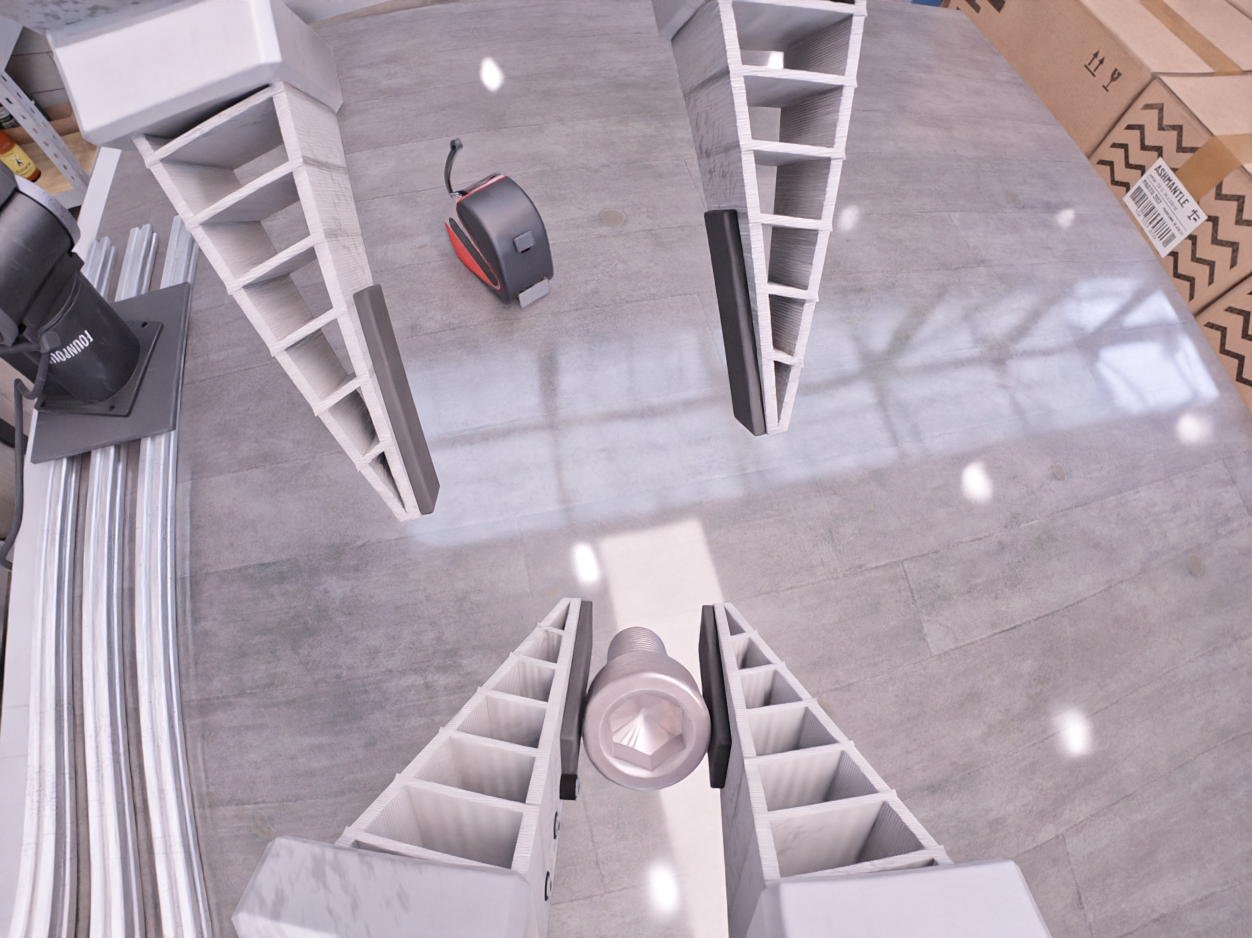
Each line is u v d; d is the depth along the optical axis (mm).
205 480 401
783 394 92
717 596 396
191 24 55
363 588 383
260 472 406
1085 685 385
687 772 86
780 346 93
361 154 524
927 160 576
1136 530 435
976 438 454
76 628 353
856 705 375
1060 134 634
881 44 662
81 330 335
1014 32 761
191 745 335
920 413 458
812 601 399
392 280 471
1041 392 476
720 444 436
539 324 463
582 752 356
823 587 403
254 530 391
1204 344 524
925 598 404
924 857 56
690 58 81
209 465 405
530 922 52
